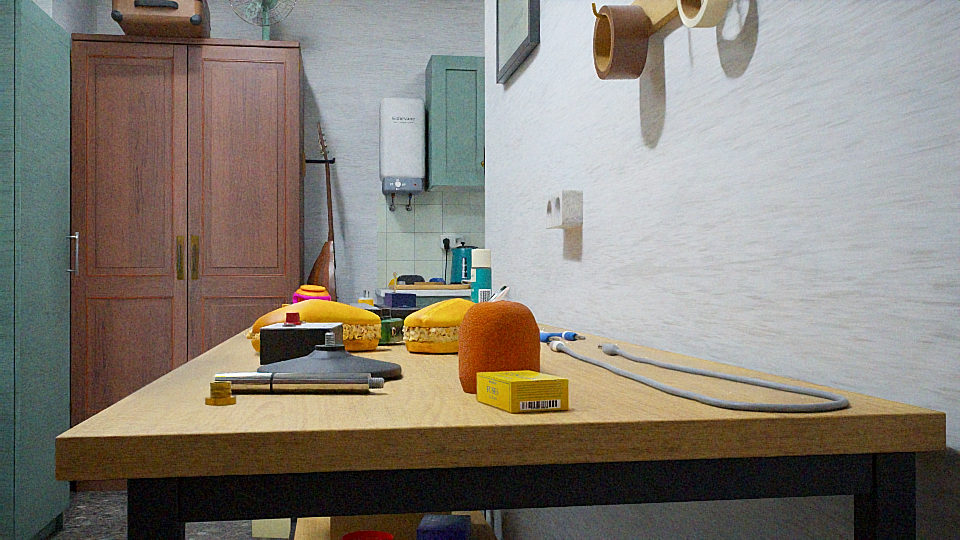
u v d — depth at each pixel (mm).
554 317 1813
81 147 4010
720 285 1029
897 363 704
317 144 4753
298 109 4155
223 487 558
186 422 588
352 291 4775
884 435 617
